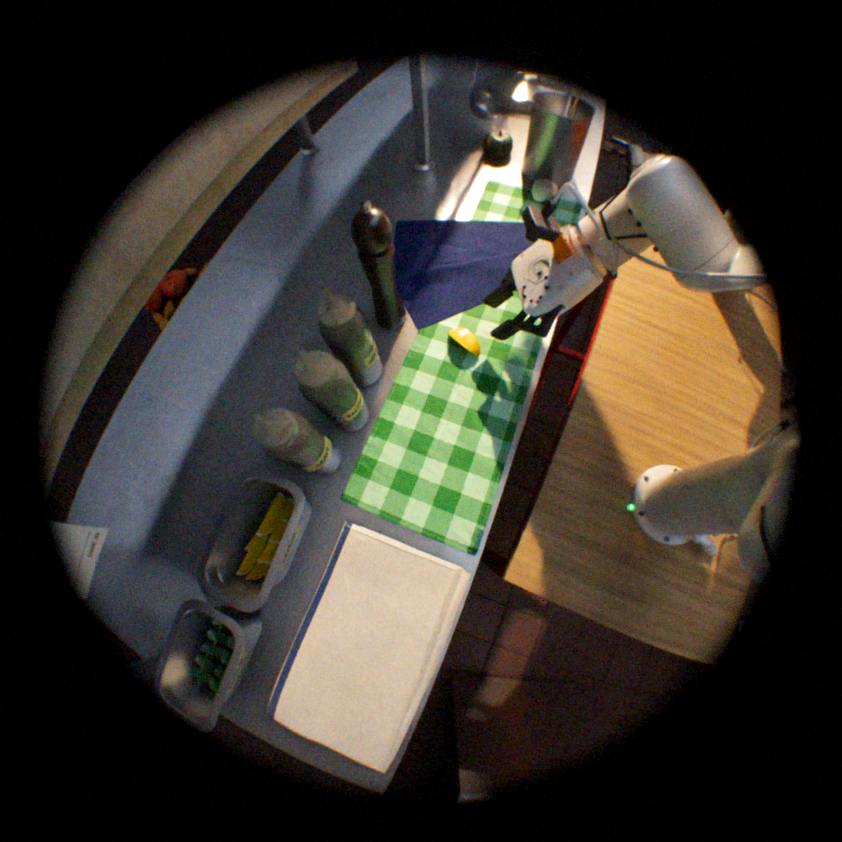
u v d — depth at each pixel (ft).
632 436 1.707
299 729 1.361
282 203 2.398
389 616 1.510
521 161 2.388
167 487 1.785
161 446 1.862
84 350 0.652
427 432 1.783
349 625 1.492
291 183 2.467
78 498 1.799
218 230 6.501
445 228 2.198
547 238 1.154
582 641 3.959
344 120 2.715
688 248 0.864
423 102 1.917
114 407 5.403
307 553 1.640
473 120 2.597
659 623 1.430
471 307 1.992
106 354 0.755
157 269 0.808
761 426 1.667
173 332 2.103
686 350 1.833
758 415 1.687
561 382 5.007
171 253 0.828
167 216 0.725
